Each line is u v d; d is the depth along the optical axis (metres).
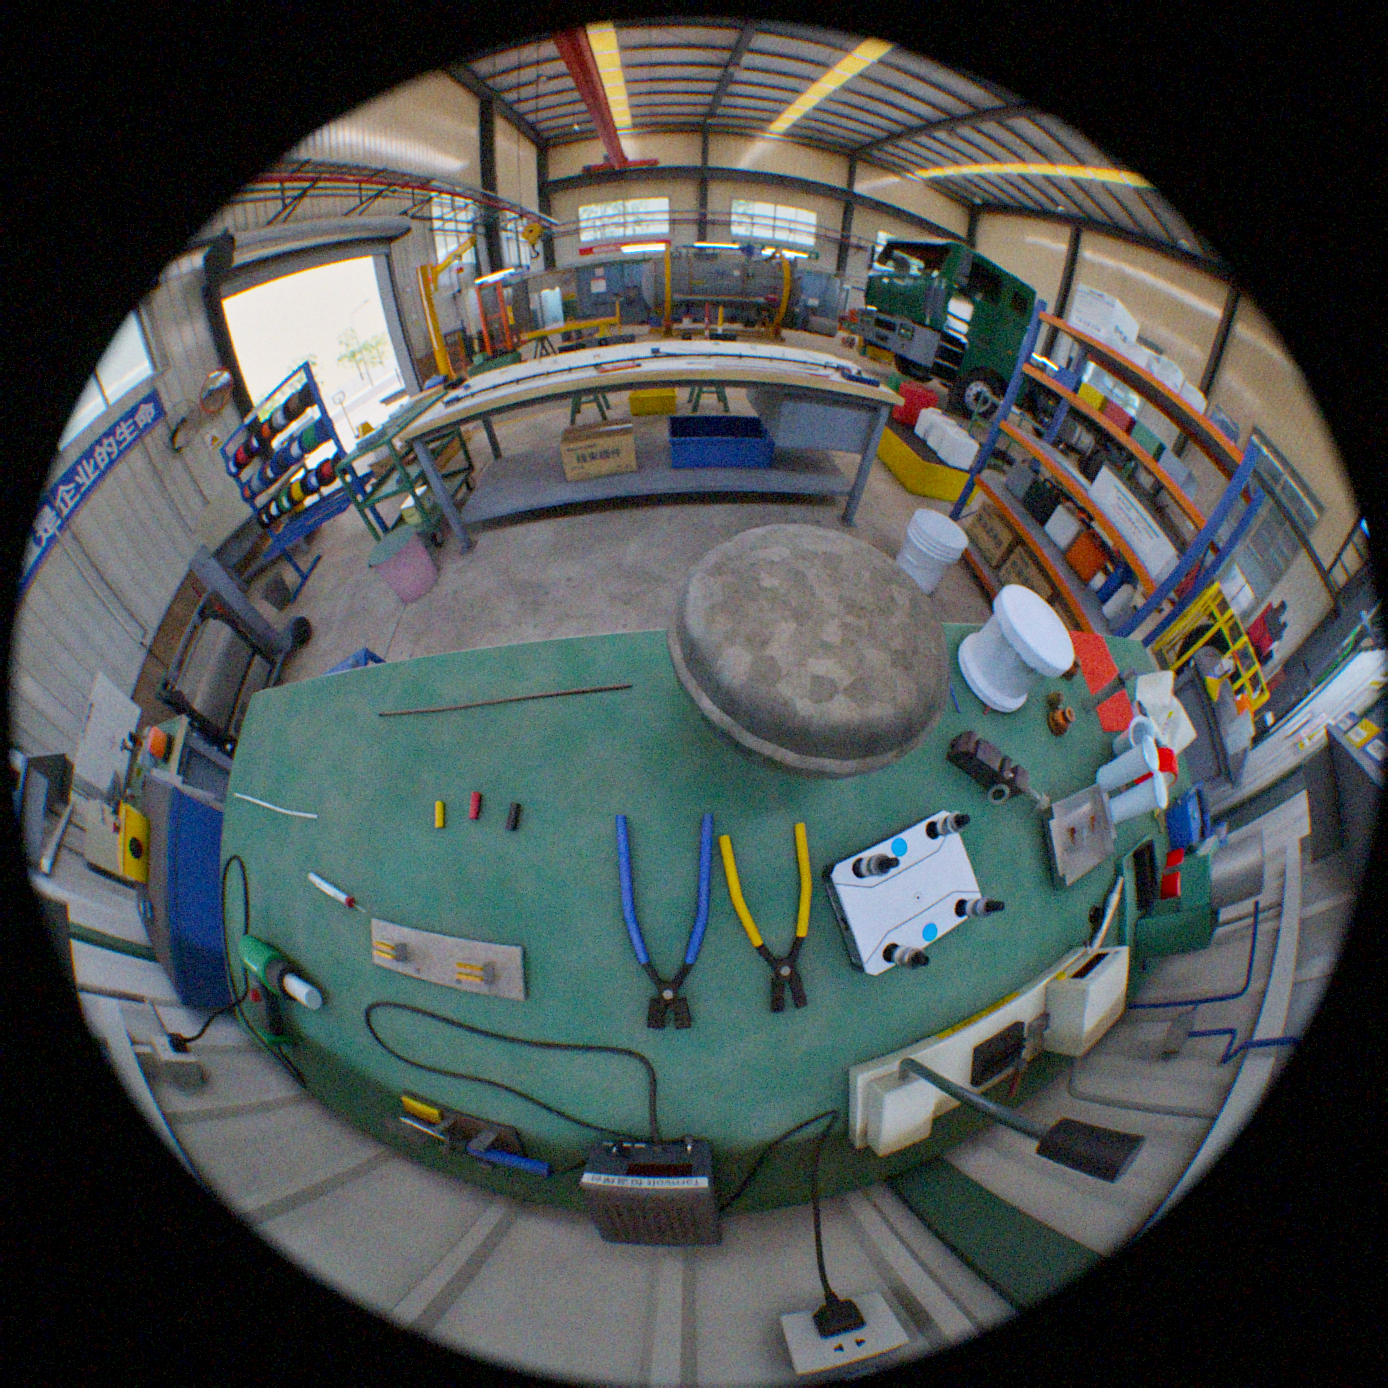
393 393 5.221
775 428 1.507
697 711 0.227
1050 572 1.160
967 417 3.802
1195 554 0.326
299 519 1.447
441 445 1.690
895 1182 0.127
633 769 0.396
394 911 0.302
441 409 1.140
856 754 0.197
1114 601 0.939
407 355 3.753
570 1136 0.195
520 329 6.735
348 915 0.287
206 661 0.710
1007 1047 0.190
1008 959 0.279
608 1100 0.227
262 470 0.863
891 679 0.195
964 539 1.428
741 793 0.386
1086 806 0.357
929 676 0.201
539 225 1.486
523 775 0.389
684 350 1.368
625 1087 0.237
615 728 0.418
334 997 0.222
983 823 0.364
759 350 1.436
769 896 0.337
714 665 0.208
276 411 0.613
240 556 1.634
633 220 6.488
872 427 1.400
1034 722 0.427
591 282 5.762
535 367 1.354
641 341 5.158
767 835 0.366
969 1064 0.201
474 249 3.267
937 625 0.221
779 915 0.328
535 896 0.330
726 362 1.212
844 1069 0.243
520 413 2.999
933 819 0.340
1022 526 1.264
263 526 1.206
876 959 0.278
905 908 0.300
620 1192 0.112
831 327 6.953
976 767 0.374
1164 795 0.236
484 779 0.385
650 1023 0.268
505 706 0.428
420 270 2.064
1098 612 1.021
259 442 0.677
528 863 0.346
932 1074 0.160
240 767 0.352
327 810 0.347
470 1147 0.134
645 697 0.436
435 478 1.366
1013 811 0.368
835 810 0.377
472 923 0.310
